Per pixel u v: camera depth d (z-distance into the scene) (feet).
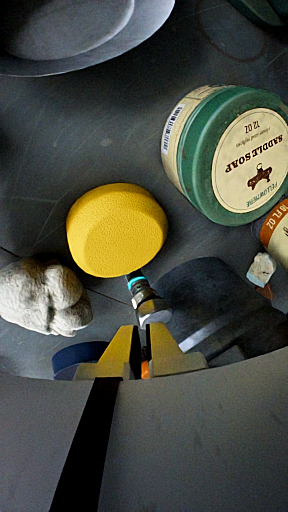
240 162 0.384
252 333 0.495
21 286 0.396
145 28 0.202
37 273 0.443
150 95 0.357
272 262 0.862
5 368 0.760
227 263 0.867
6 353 0.690
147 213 0.423
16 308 0.393
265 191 0.468
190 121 0.338
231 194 0.431
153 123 0.403
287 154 0.416
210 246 0.747
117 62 0.285
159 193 0.528
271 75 0.383
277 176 0.451
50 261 0.515
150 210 0.430
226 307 0.572
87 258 0.432
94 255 0.434
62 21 0.174
